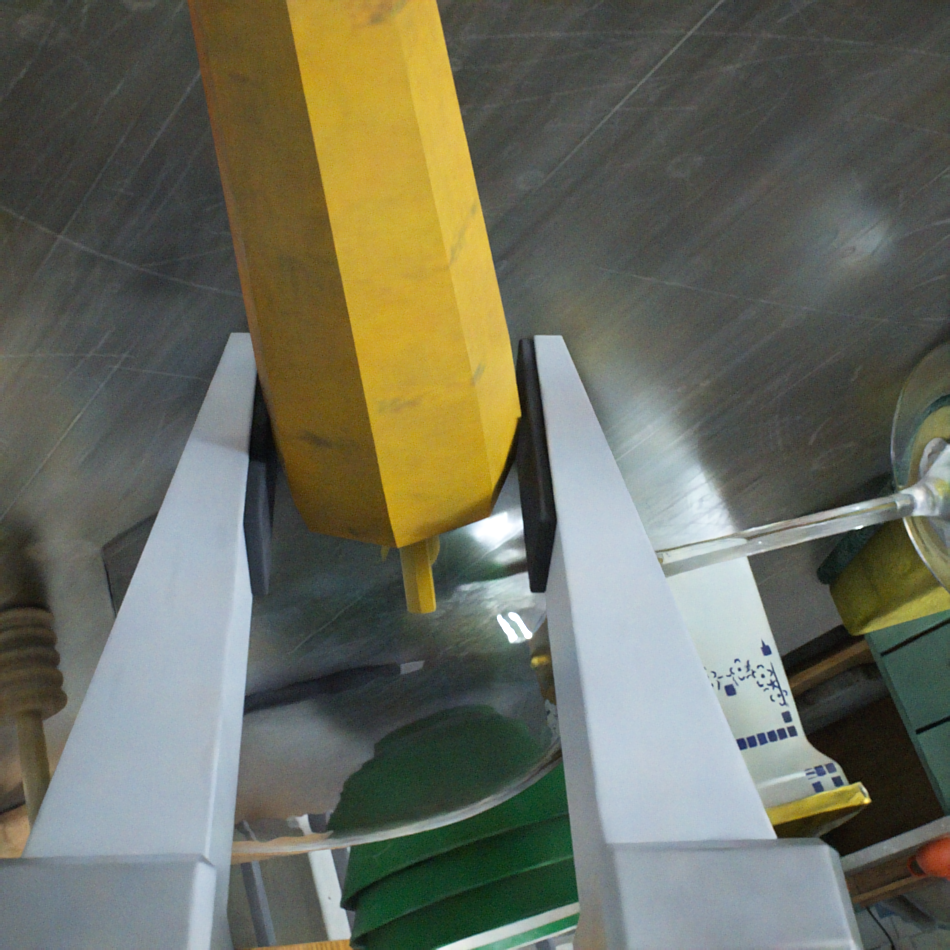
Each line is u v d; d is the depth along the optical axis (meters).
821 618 0.597
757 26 0.208
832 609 0.588
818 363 0.336
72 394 0.243
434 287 0.130
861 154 0.252
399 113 0.118
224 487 0.142
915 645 2.464
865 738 3.140
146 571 0.133
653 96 0.216
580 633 0.131
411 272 0.128
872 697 2.910
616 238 0.252
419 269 0.128
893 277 0.304
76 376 0.238
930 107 0.244
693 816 0.117
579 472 0.147
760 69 0.218
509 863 0.489
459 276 0.132
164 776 0.117
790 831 0.410
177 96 0.183
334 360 0.132
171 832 0.113
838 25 0.214
